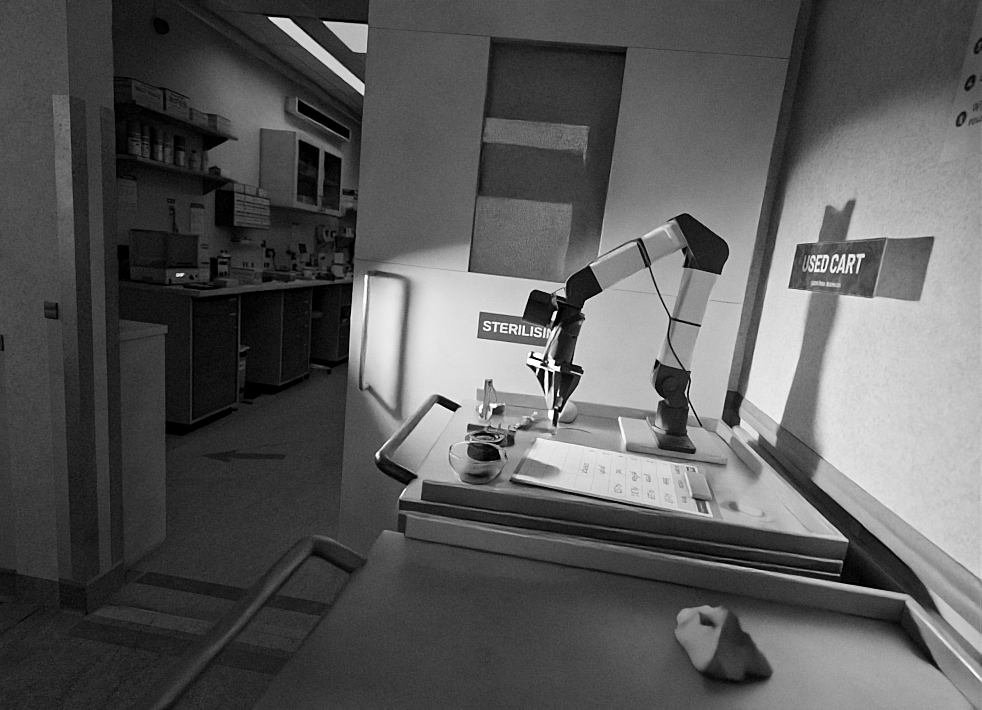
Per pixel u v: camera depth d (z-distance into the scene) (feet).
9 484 5.691
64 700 4.800
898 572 2.341
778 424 3.721
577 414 4.134
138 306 10.549
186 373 10.676
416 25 4.228
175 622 5.873
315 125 17.812
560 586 1.928
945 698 1.592
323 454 10.790
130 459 6.459
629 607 1.852
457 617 1.705
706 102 4.087
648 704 1.448
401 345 4.683
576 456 3.201
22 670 5.059
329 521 8.295
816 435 3.203
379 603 1.730
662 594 1.948
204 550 7.212
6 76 4.939
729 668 1.569
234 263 14.666
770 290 4.208
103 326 5.590
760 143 4.093
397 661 1.499
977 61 2.015
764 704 1.492
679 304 3.492
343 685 1.398
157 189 11.643
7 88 4.957
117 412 5.908
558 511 2.408
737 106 4.068
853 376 2.889
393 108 4.354
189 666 1.306
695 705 1.462
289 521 8.167
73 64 4.904
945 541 2.098
